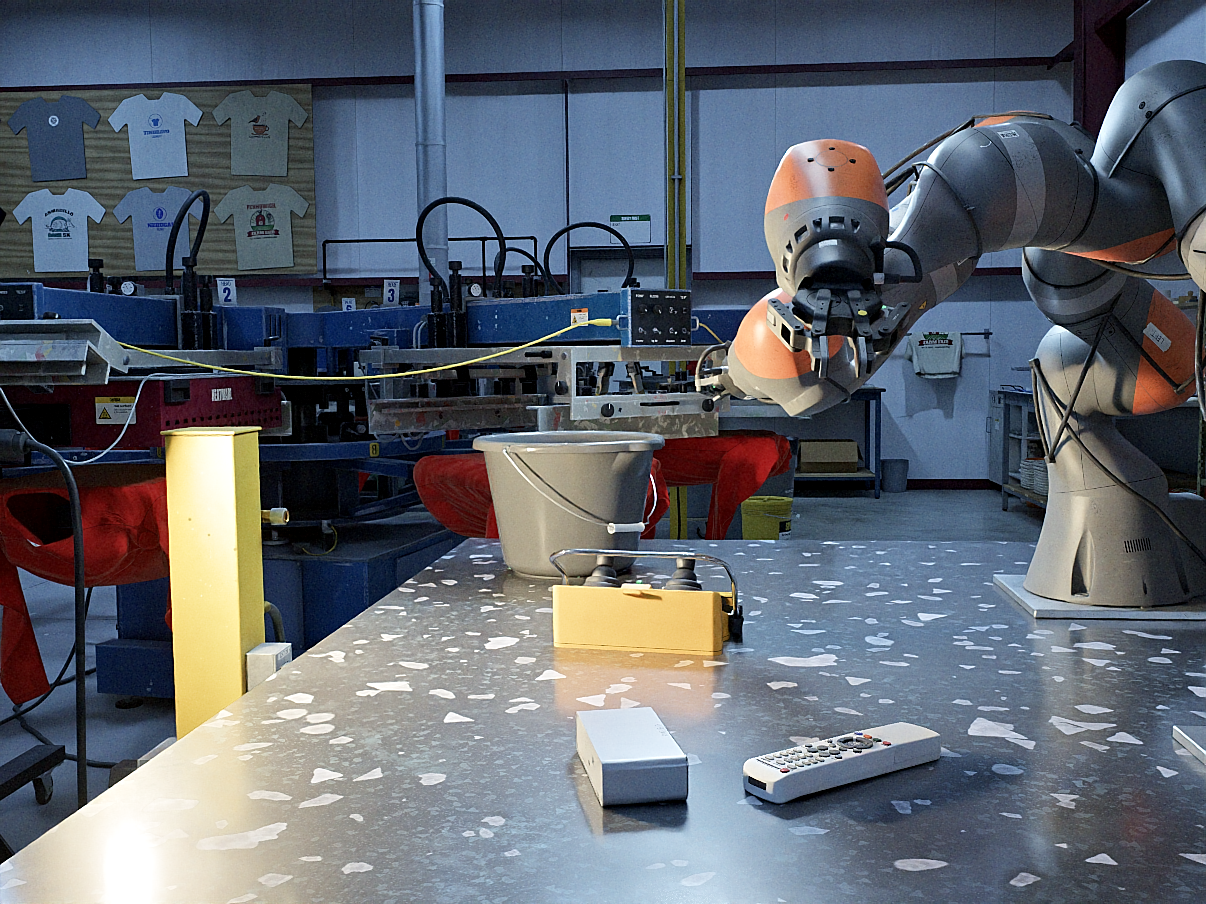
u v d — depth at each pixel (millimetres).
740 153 10287
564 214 10447
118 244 10559
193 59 10587
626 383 5801
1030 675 1442
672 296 2950
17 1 10666
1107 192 1309
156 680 4036
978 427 10322
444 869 913
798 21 10160
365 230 10594
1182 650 1555
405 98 10471
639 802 1036
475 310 3402
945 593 1937
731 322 4205
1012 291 10207
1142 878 885
